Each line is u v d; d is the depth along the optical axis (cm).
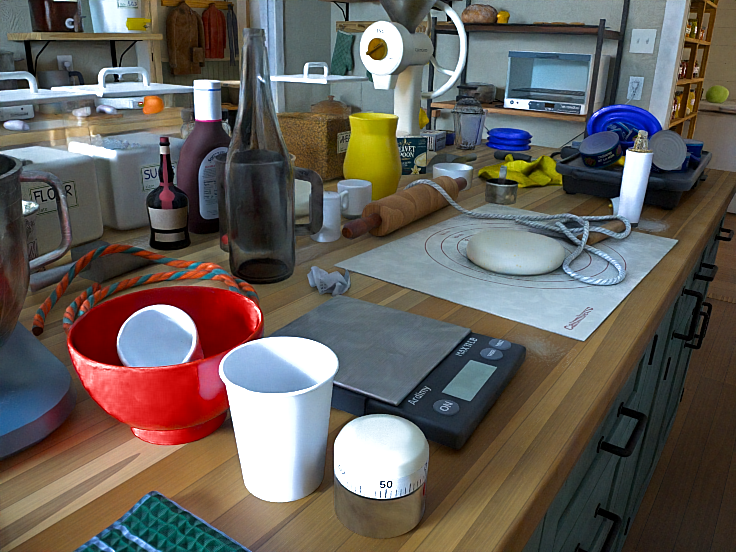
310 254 89.3
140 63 291.8
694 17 499.9
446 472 44.5
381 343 57.6
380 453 36.8
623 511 124.7
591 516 84.3
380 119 114.2
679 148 122.8
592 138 131.1
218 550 35.4
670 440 196.0
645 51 294.2
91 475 43.0
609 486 93.0
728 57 493.9
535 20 321.6
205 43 685.0
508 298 75.2
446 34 353.8
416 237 97.8
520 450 47.2
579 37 311.0
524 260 81.3
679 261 90.7
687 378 234.0
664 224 110.1
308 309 71.1
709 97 466.3
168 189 87.4
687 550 151.7
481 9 308.3
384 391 49.6
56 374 49.4
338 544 37.8
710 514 163.9
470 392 50.5
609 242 98.1
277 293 75.3
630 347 63.9
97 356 48.3
